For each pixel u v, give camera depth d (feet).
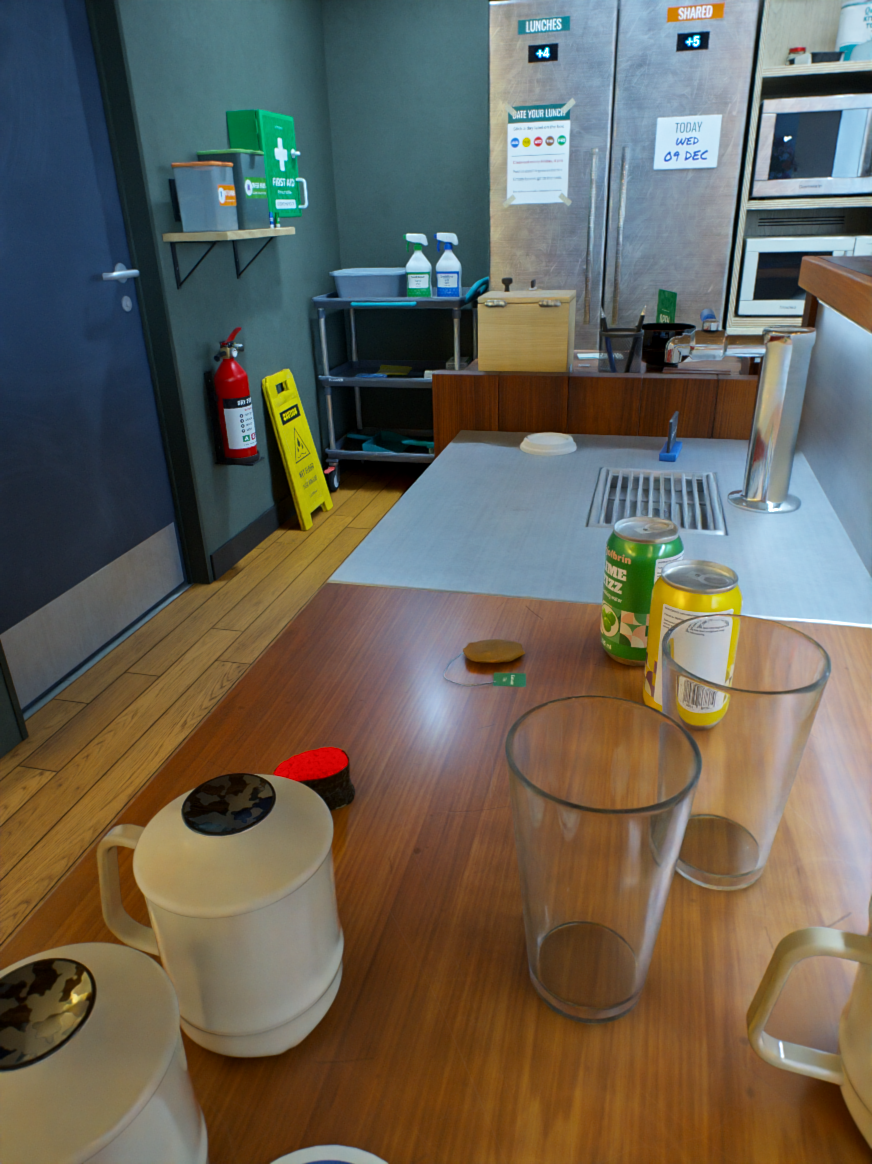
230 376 8.669
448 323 12.327
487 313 4.945
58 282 6.931
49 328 6.870
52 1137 0.834
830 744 1.982
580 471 4.066
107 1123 0.850
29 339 6.660
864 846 1.668
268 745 2.046
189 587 9.229
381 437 12.813
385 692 2.255
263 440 10.326
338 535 10.572
